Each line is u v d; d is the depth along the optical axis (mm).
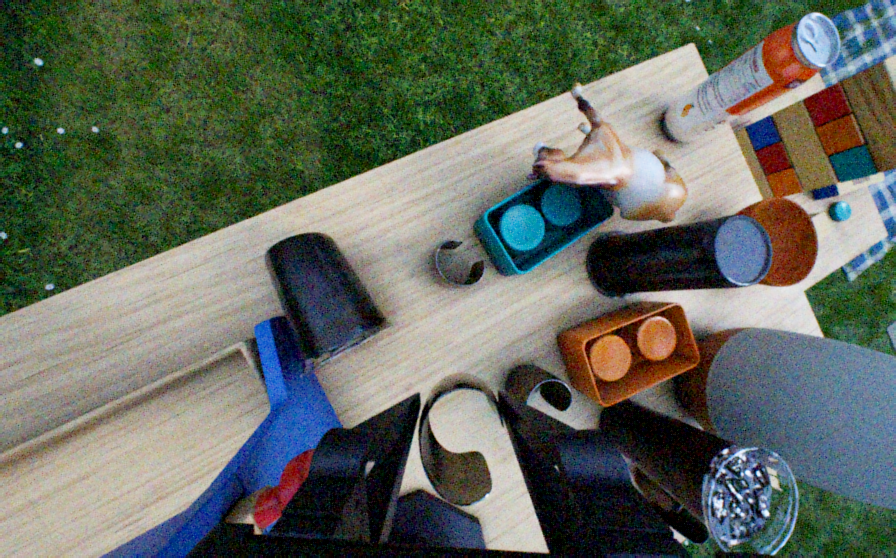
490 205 286
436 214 276
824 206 605
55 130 716
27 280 705
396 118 880
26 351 217
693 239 201
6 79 711
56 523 211
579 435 75
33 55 727
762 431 226
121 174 749
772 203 292
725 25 1120
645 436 240
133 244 747
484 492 115
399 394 263
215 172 777
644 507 59
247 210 797
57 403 219
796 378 214
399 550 55
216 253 242
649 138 322
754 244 196
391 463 109
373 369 260
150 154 762
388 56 884
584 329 273
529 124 297
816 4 1176
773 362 230
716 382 257
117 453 219
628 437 255
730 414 245
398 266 268
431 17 914
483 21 937
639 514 57
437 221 276
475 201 283
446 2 918
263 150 811
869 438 181
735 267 192
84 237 729
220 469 230
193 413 229
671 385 313
